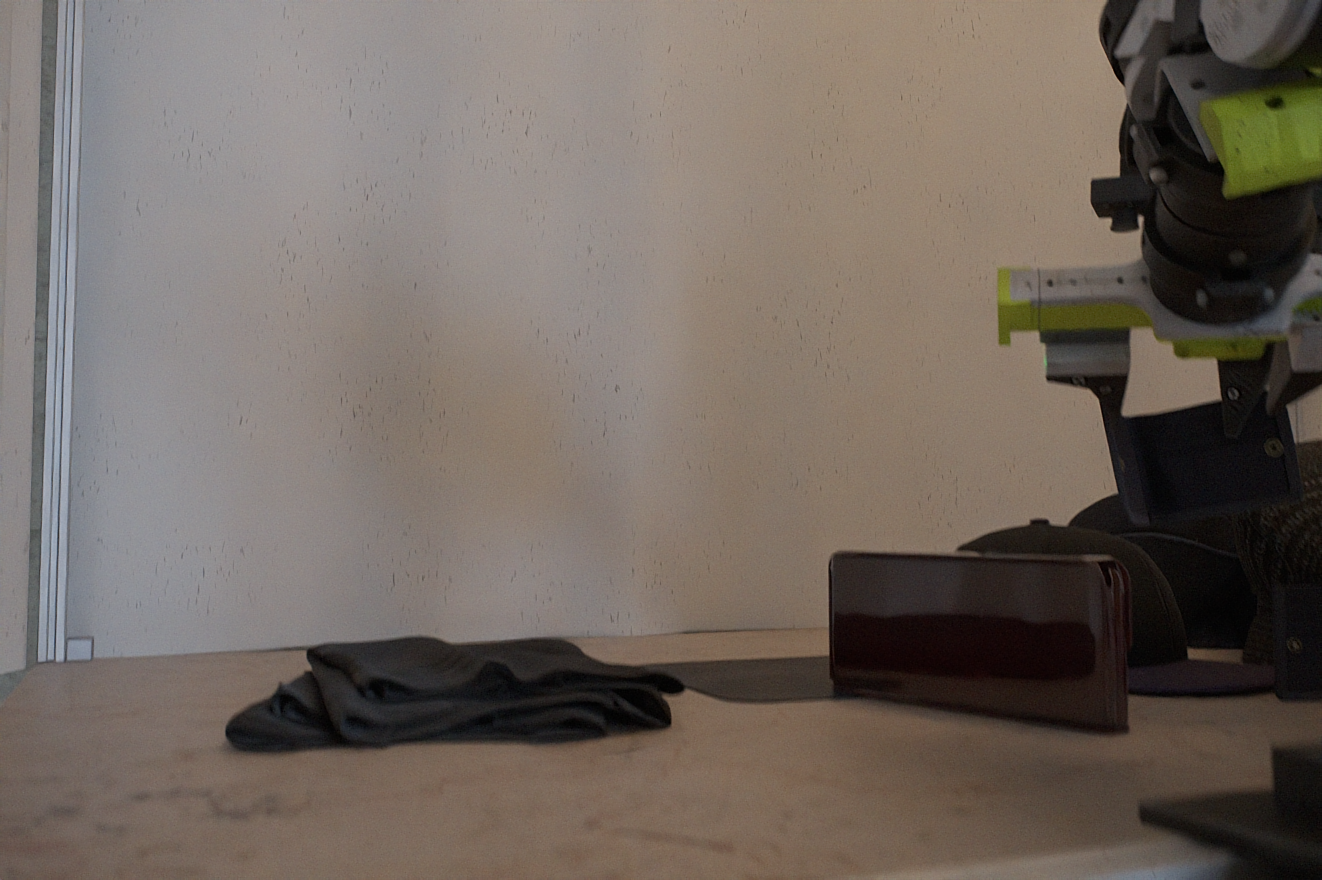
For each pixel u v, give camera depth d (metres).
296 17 1.110
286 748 0.578
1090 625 0.607
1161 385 1.478
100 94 1.035
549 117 1.196
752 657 0.967
